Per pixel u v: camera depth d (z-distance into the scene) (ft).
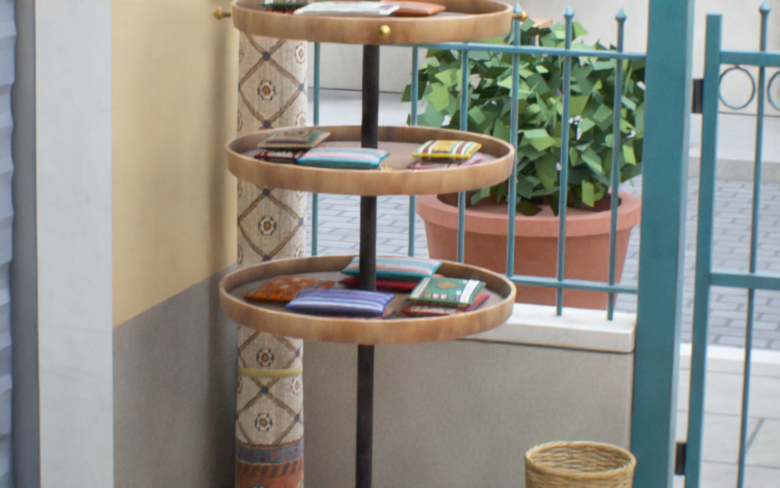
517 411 14.548
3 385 13.272
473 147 13.060
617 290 14.386
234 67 14.629
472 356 14.593
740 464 14.319
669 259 14.152
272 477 14.641
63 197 13.017
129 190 13.146
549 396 14.457
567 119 14.356
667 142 14.036
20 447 13.594
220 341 14.731
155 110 13.433
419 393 14.761
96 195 12.941
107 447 13.186
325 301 12.756
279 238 14.369
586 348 14.322
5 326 13.274
